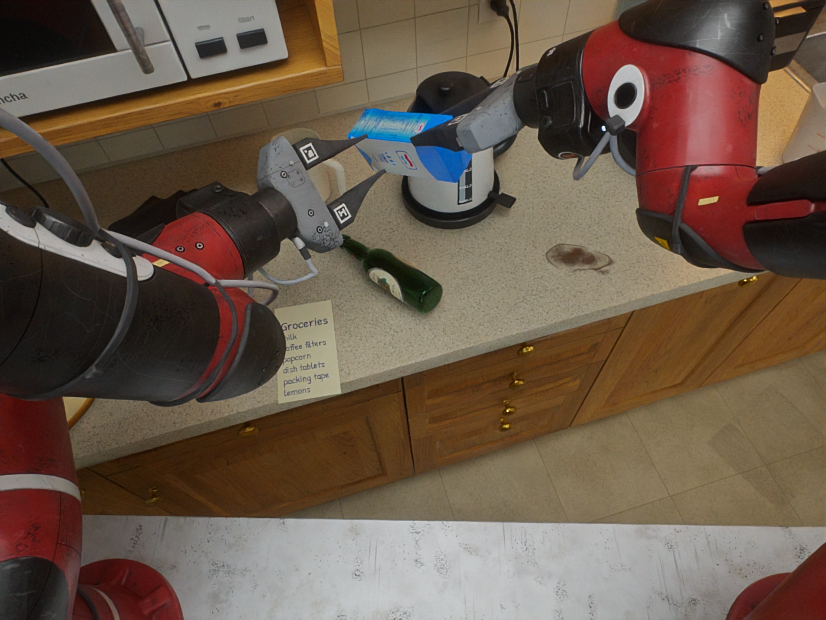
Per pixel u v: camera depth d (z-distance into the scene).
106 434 0.840
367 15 1.045
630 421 1.742
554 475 1.667
